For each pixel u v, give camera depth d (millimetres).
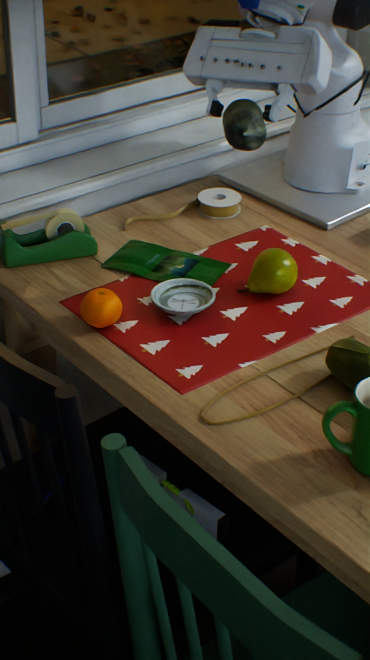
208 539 992
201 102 2078
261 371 1447
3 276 1656
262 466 1278
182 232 1790
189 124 2064
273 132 2058
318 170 1884
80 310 1527
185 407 1376
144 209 1861
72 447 1217
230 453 1298
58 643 1999
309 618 1464
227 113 1375
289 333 1528
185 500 1619
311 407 1380
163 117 2032
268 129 2051
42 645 1995
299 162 1899
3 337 1887
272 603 927
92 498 1270
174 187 1975
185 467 1731
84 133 1931
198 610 1547
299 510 1214
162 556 1061
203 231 1794
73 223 1694
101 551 1324
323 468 1277
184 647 1995
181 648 1993
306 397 1398
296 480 1257
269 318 1562
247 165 1993
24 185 1818
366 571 1136
